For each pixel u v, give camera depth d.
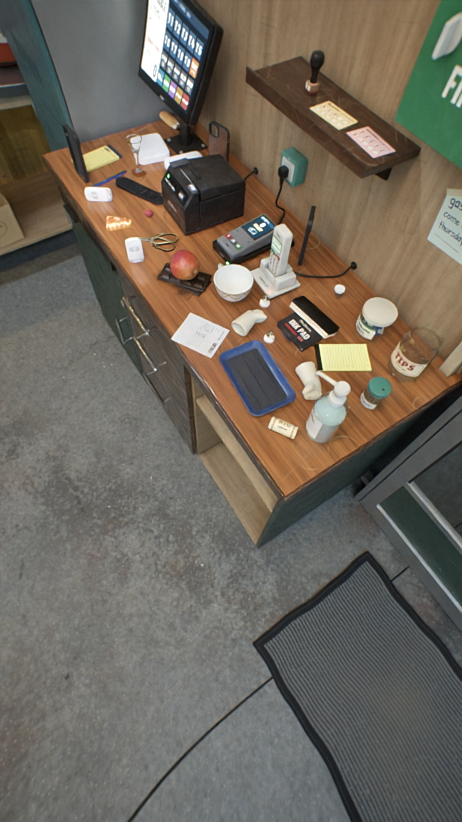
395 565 1.693
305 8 0.953
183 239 1.231
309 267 1.205
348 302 1.151
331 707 1.453
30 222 2.147
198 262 1.101
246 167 1.408
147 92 1.431
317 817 1.353
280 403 0.983
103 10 1.235
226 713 1.434
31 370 2.024
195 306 1.115
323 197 1.166
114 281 1.428
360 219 1.090
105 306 1.870
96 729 1.401
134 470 1.818
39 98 1.499
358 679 1.493
